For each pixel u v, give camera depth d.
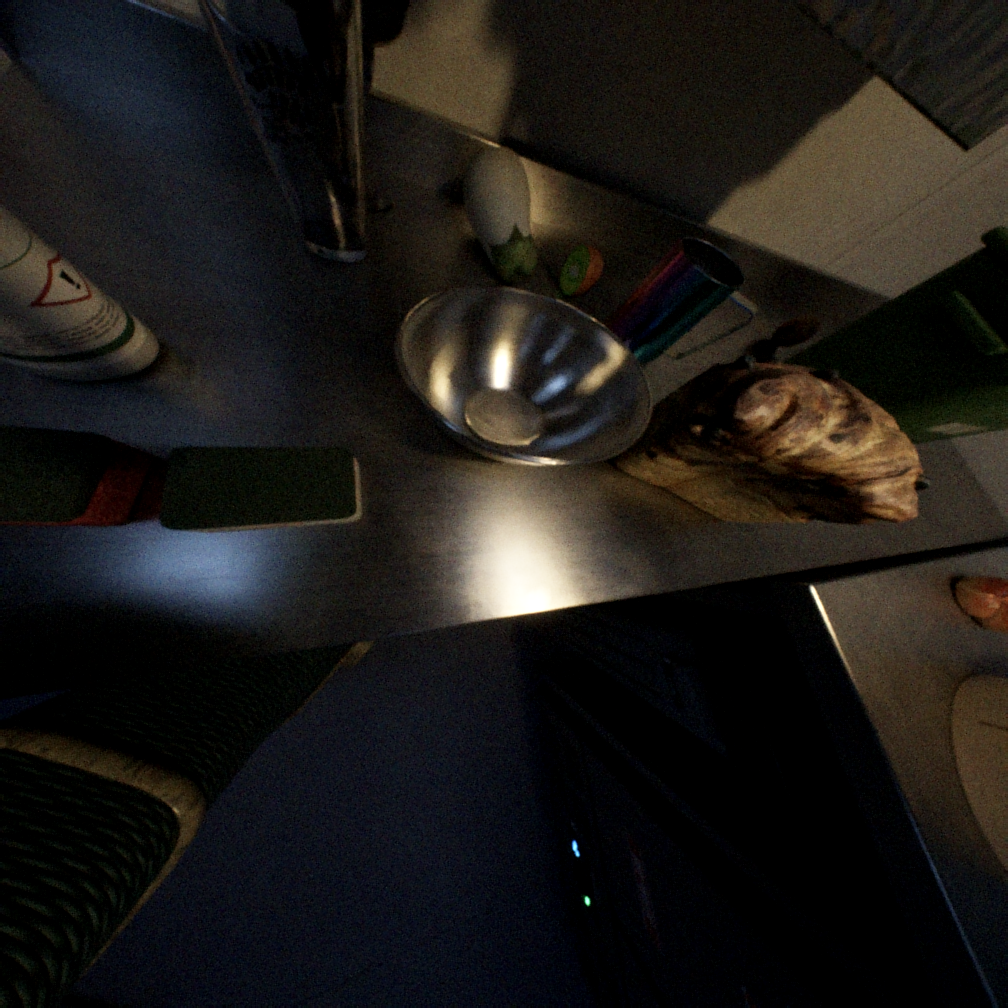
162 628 0.152
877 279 0.543
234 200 0.255
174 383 0.192
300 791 0.758
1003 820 0.247
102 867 0.215
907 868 0.244
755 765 0.409
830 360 0.336
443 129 0.297
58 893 0.194
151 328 0.199
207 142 0.267
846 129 0.330
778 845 0.457
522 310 0.227
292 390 0.214
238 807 0.717
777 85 0.293
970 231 0.462
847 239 0.461
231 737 0.362
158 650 0.148
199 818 0.280
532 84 0.281
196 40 0.236
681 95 0.295
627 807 0.578
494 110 0.297
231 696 0.413
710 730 0.461
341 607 0.178
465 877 0.798
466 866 0.806
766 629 0.484
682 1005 0.470
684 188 0.376
